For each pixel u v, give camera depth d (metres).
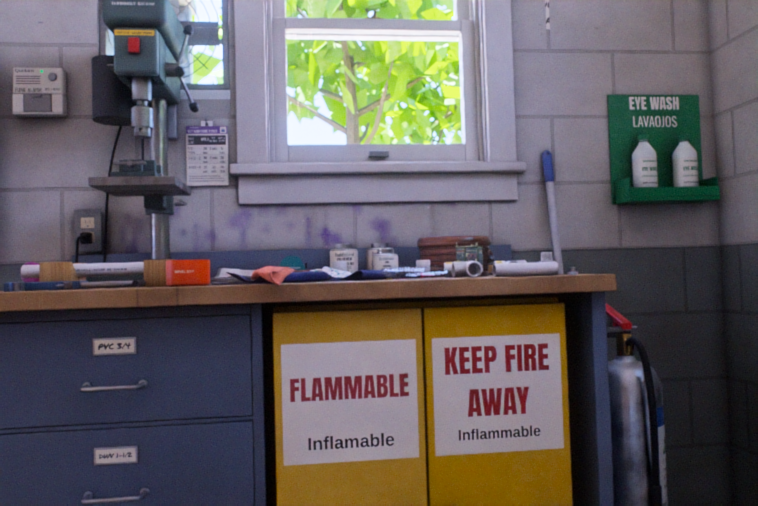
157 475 1.175
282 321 1.202
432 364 1.231
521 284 1.217
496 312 1.250
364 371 1.216
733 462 1.934
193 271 1.191
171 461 1.178
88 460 1.162
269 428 1.357
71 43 1.779
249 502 1.191
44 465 1.153
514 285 1.215
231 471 1.190
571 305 1.371
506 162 1.857
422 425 1.224
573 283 1.229
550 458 1.250
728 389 1.949
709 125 1.986
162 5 1.489
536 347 1.256
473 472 1.232
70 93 1.772
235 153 1.817
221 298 1.152
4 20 1.760
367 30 1.917
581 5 1.955
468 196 1.874
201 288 1.149
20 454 1.149
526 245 1.903
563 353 1.262
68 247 1.754
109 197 1.772
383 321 1.224
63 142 1.764
